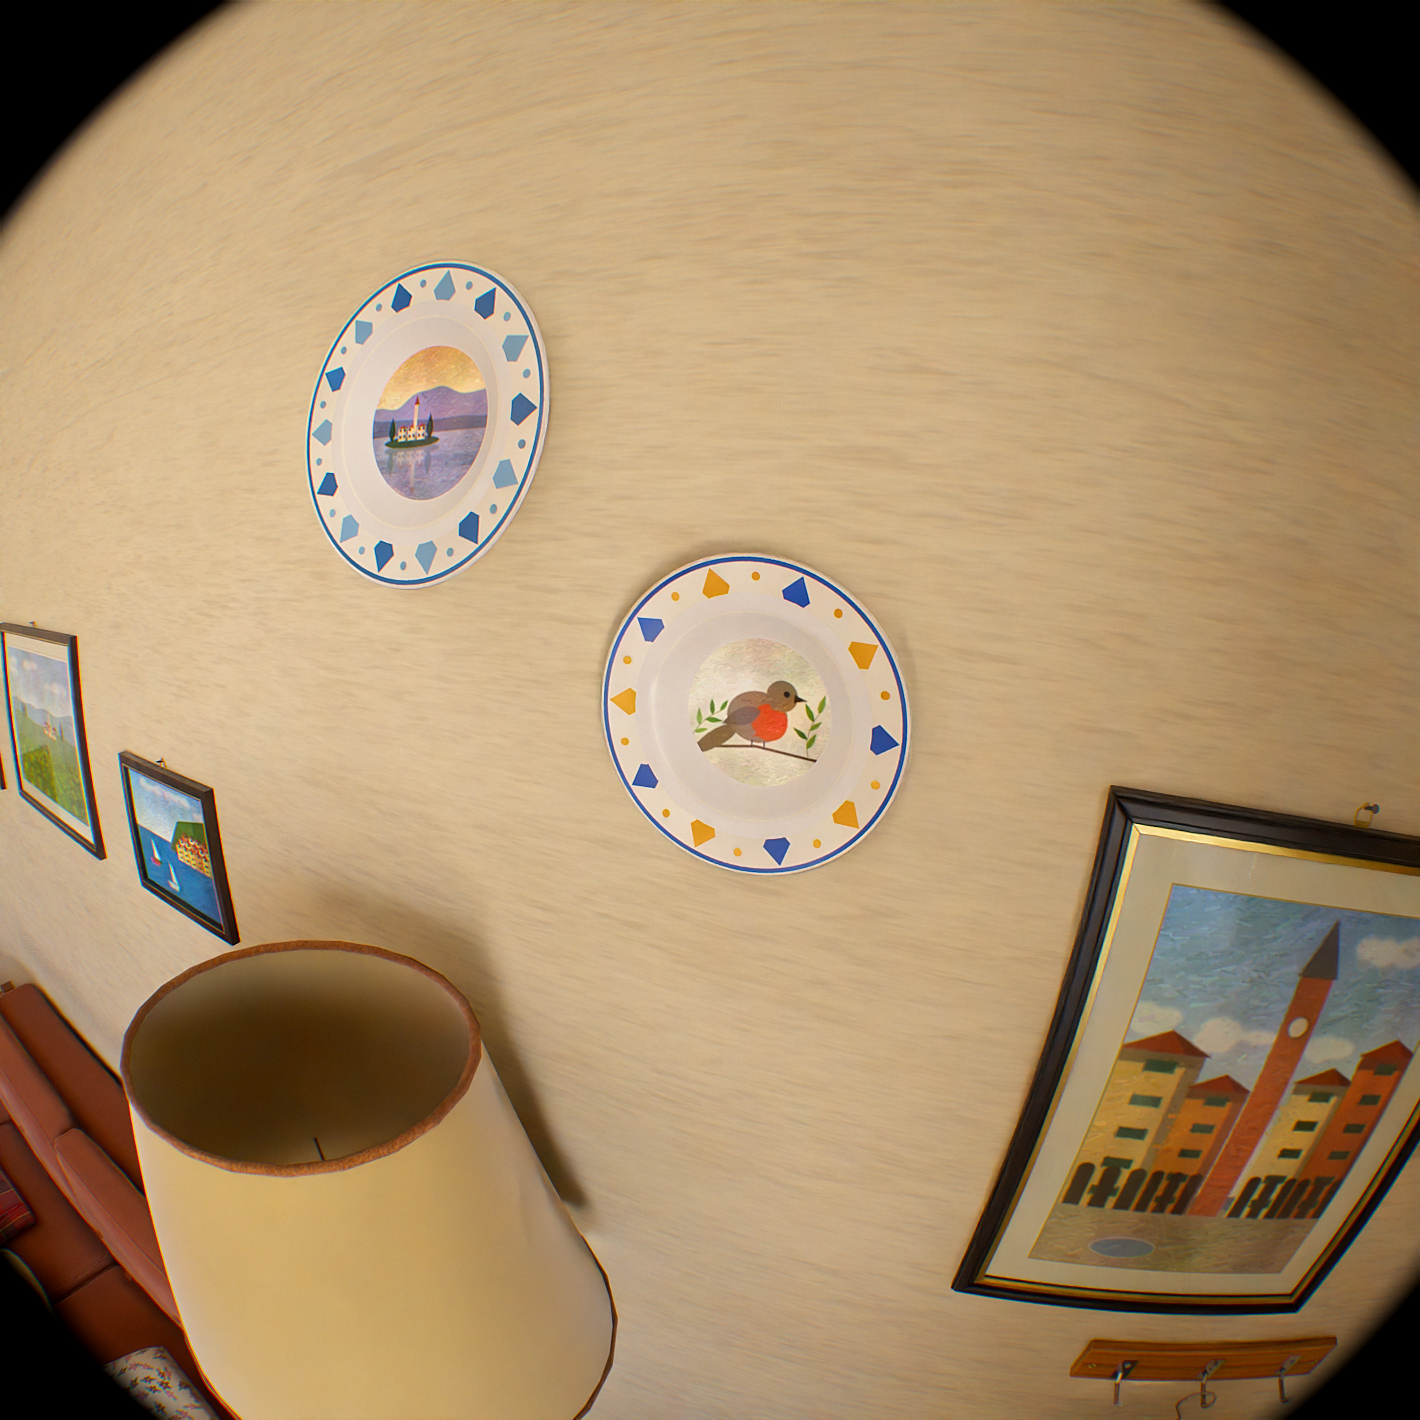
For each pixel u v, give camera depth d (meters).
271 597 0.677
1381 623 0.347
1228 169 0.312
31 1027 1.305
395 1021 0.616
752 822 0.509
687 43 0.415
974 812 0.474
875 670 0.455
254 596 0.688
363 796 0.676
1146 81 0.312
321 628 0.655
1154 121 0.321
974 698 0.460
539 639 0.565
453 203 0.515
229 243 0.626
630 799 0.534
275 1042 0.593
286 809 0.732
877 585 0.468
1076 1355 0.528
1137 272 0.360
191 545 0.723
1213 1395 0.430
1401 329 0.292
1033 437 0.412
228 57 0.588
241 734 0.740
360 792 0.677
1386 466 0.323
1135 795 0.422
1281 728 0.388
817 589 0.456
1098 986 0.451
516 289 0.484
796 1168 0.587
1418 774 0.351
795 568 0.457
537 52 0.455
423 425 0.560
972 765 0.469
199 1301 0.340
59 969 1.328
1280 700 0.385
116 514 0.793
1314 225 0.299
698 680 0.519
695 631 0.497
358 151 0.539
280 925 0.787
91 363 0.787
